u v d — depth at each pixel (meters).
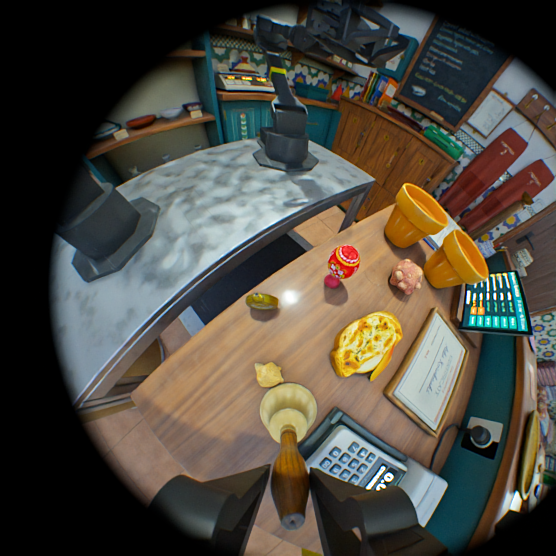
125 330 0.105
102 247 0.096
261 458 0.126
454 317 0.324
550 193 0.448
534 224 0.628
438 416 0.212
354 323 0.221
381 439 0.178
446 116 0.608
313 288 0.251
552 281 0.672
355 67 0.628
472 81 0.354
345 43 0.069
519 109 0.302
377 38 0.058
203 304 0.573
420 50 0.352
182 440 0.098
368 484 0.119
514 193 0.608
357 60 0.107
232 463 0.110
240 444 0.126
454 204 0.979
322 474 0.054
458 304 0.341
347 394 0.200
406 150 0.737
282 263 0.796
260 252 0.776
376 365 0.207
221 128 0.501
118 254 0.119
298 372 0.193
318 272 0.267
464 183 0.829
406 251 0.380
